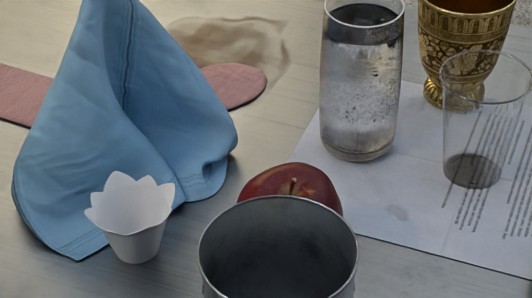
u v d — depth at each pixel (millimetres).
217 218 605
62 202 772
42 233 766
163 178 803
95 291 732
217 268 625
